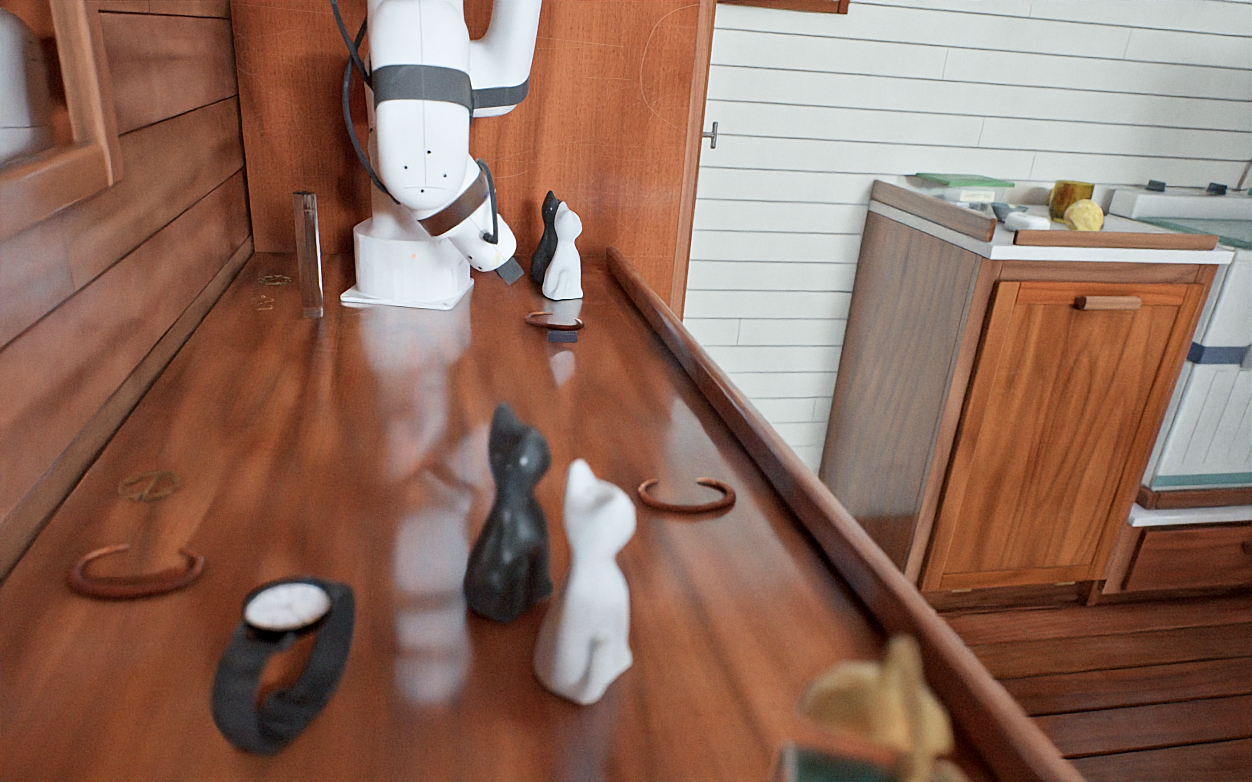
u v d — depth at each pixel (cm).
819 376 214.4
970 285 161.0
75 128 55.4
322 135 111.4
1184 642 192.8
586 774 36.7
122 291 66.5
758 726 40.0
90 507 53.7
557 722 39.4
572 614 39.7
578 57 113.6
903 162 195.9
